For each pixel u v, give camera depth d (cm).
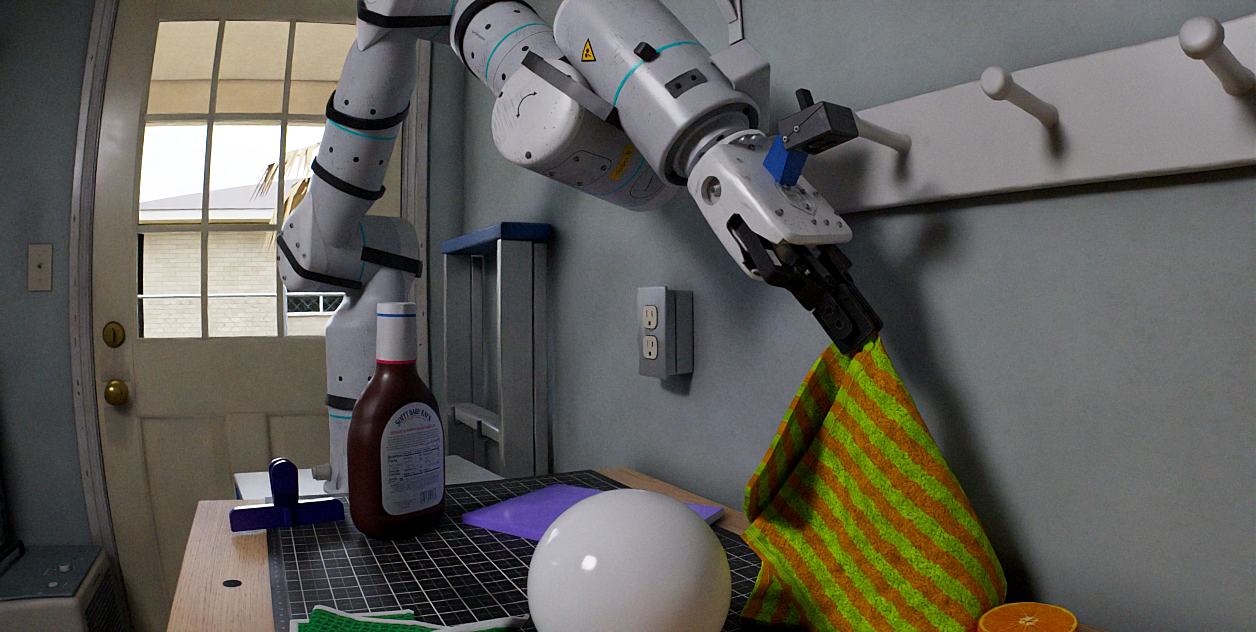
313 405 169.3
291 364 166.9
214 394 157.8
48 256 136.4
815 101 70.5
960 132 52.4
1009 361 51.0
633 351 105.8
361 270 103.0
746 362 82.0
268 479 109.7
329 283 100.1
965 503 43.4
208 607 48.1
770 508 52.7
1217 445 34.2
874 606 44.2
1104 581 41.1
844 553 47.4
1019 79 46.7
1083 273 44.7
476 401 167.1
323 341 170.6
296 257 97.5
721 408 86.4
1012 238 50.5
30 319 134.5
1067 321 46.0
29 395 133.9
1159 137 36.4
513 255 129.0
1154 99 36.4
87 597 114.1
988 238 52.7
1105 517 41.8
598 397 116.4
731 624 49.8
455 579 59.3
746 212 49.4
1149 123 37.0
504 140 63.0
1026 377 49.5
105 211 144.2
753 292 80.7
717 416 87.2
